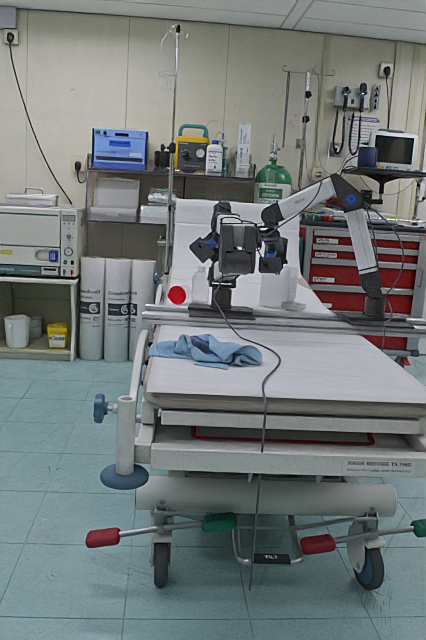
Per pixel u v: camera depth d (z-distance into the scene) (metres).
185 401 1.148
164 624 1.302
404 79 3.609
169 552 1.433
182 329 1.656
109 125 3.538
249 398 1.152
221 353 1.308
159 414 2.607
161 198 3.362
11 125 3.493
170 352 1.384
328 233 3.211
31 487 1.881
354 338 1.678
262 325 1.720
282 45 3.512
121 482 1.085
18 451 2.137
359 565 1.457
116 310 3.321
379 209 3.774
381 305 1.771
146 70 3.485
